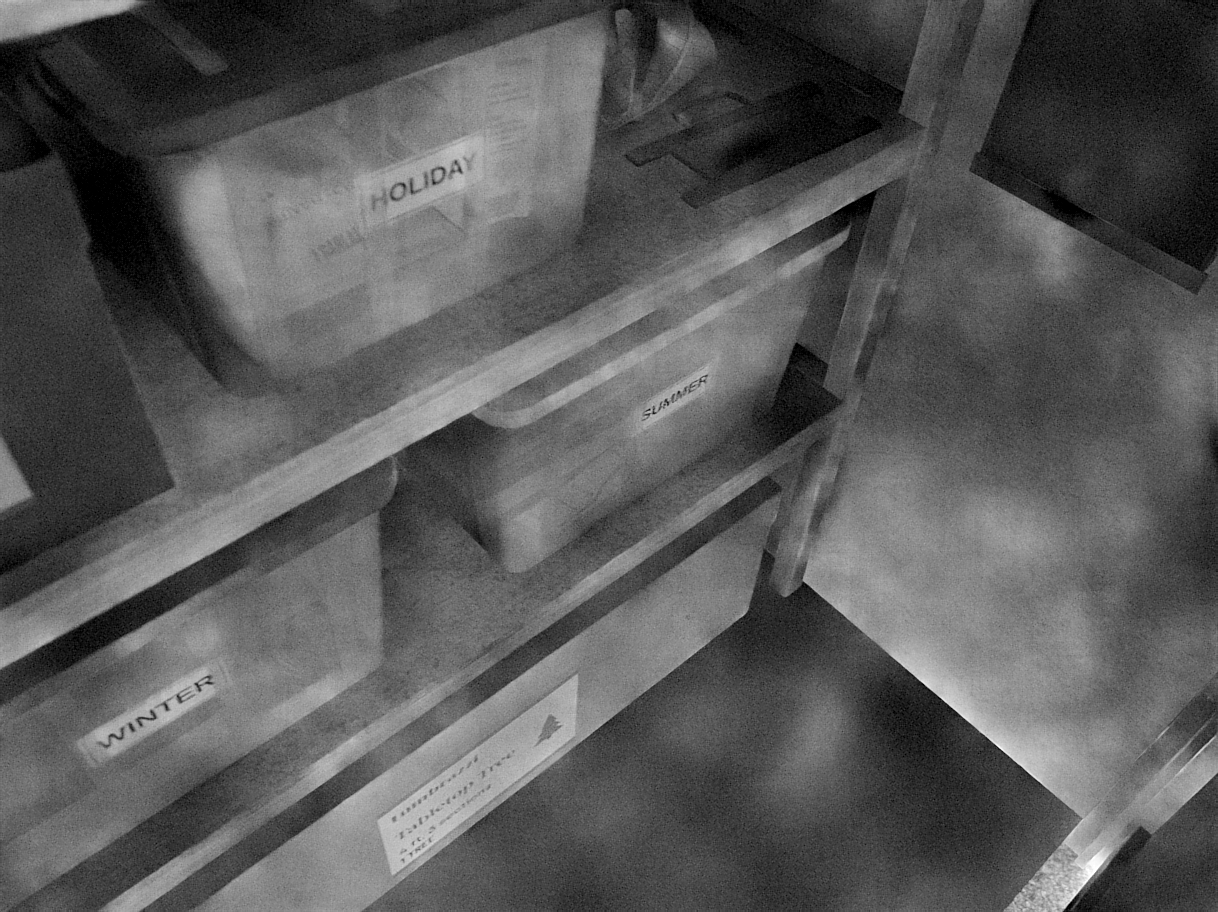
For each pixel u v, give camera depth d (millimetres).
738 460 1275
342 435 747
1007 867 1403
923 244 1198
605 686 1432
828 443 1415
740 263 1066
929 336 1256
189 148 579
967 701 1526
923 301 1237
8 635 652
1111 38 860
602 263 890
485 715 1218
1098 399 1118
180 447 730
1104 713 1328
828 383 1359
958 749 1515
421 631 1093
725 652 1605
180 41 625
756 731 1519
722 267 961
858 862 1398
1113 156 902
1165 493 1109
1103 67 875
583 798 1439
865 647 1623
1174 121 852
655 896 1356
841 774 1481
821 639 1629
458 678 1090
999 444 1252
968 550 1377
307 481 754
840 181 1009
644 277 883
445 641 1086
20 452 608
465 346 812
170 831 942
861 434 1429
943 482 1353
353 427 750
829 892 1370
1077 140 920
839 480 1512
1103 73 878
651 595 1340
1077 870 1404
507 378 841
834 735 1521
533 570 1152
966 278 1175
